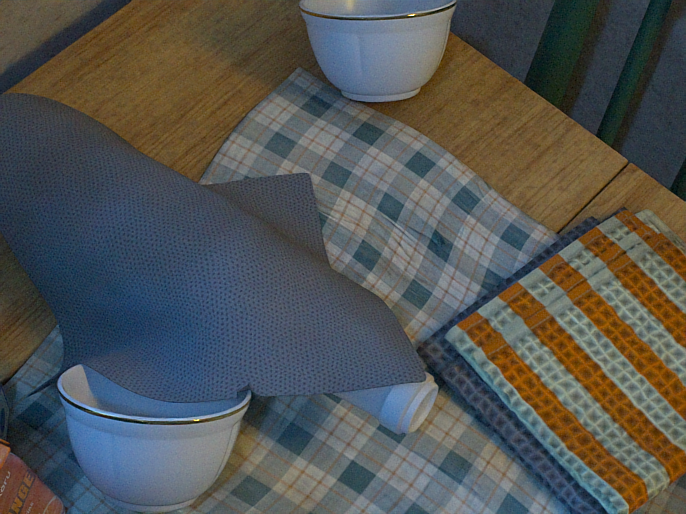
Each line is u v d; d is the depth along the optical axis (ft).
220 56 3.005
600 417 2.546
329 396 2.597
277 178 2.840
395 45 2.752
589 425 2.535
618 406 2.560
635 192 2.904
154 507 2.302
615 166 2.935
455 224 2.821
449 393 2.622
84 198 2.472
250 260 2.395
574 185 2.900
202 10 3.069
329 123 2.927
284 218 2.782
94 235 2.456
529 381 2.573
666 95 3.537
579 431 2.527
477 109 2.984
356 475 2.521
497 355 2.594
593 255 2.747
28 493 2.177
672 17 3.353
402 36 2.746
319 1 2.942
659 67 3.492
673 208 2.891
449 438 2.574
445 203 2.845
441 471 2.538
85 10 3.146
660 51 3.454
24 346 2.605
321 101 2.956
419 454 2.552
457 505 2.505
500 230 2.821
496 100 3.001
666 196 2.905
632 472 2.473
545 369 2.589
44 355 2.593
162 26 3.037
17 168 2.523
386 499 2.501
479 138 2.944
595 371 2.595
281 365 2.347
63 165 2.504
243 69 2.991
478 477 2.537
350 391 2.381
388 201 2.838
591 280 2.698
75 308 2.561
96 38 3.005
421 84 2.857
